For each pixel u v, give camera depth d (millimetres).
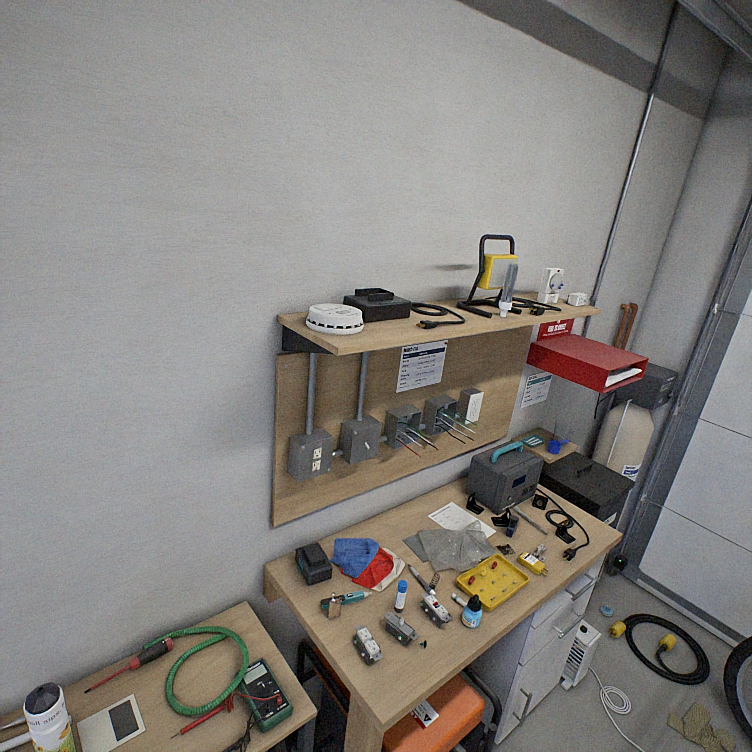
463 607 1348
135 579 1160
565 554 1577
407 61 1121
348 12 994
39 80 734
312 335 1032
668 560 2601
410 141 1208
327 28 978
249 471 1262
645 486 2585
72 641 1113
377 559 1438
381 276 1307
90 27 749
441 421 1684
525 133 1465
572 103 1555
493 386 1832
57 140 773
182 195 919
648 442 2402
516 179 1515
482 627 1293
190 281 987
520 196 1558
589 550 1631
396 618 1252
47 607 1045
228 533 1292
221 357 1093
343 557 1453
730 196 2171
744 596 2348
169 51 824
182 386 1059
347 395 1360
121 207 863
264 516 1353
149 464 1076
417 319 1240
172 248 942
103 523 1057
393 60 1098
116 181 844
